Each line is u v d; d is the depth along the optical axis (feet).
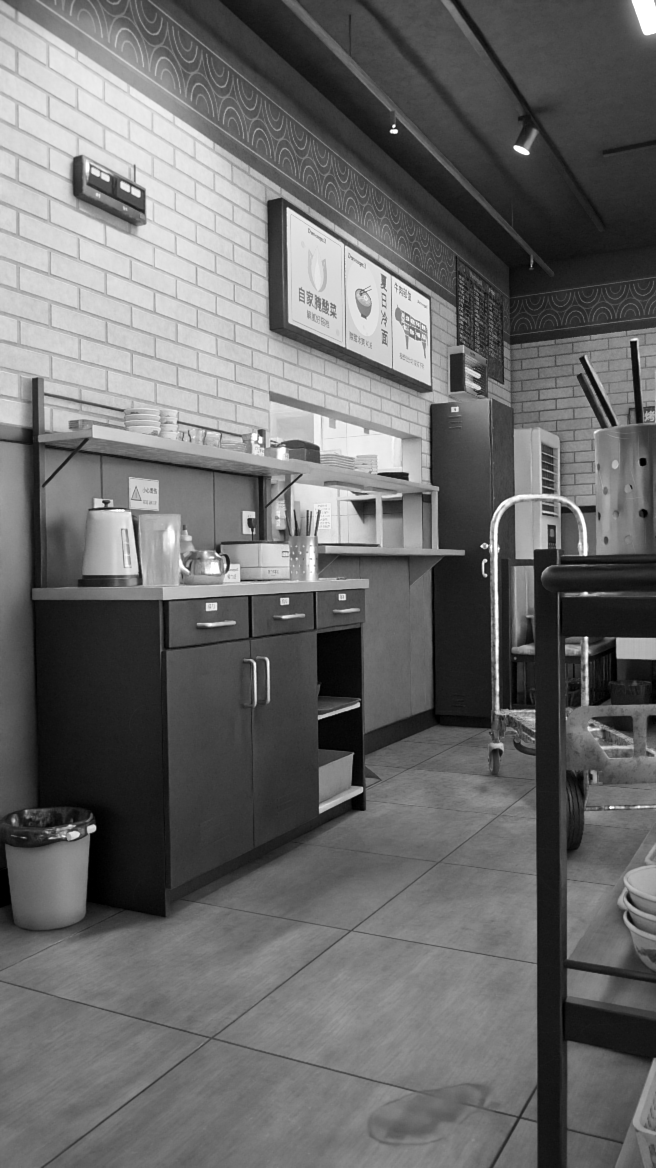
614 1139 4.719
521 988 6.484
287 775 9.636
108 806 8.200
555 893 2.645
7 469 8.329
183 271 10.650
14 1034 5.918
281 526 23.991
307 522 10.337
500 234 19.614
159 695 7.913
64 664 8.401
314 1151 4.677
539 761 2.660
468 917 7.839
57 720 8.455
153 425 9.255
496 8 11.534
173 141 10.488
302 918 7.881
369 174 15.074
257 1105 5.098
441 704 17.261
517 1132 4.804
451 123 14.612
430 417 17.339
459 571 17.047
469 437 16.904
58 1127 4.901
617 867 9.059
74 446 8.813
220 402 11.298
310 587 10.080
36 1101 5.150
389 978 6.689
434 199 17.619
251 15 11.622
